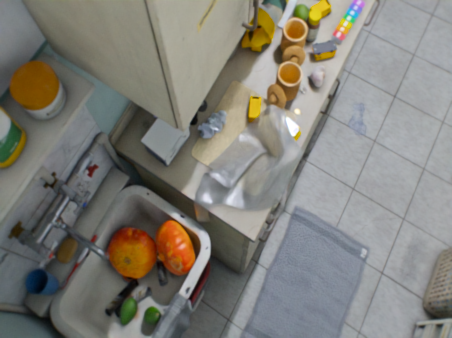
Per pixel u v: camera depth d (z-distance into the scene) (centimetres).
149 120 144.9
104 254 116.2
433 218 221.8
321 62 151.0
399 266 214.2
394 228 220.5
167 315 131.5
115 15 64.6
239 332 205.6
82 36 79.3
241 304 209.7
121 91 91.6
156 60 68.7
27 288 126.1
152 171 138.9
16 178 84.9
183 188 136.8
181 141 134.0
